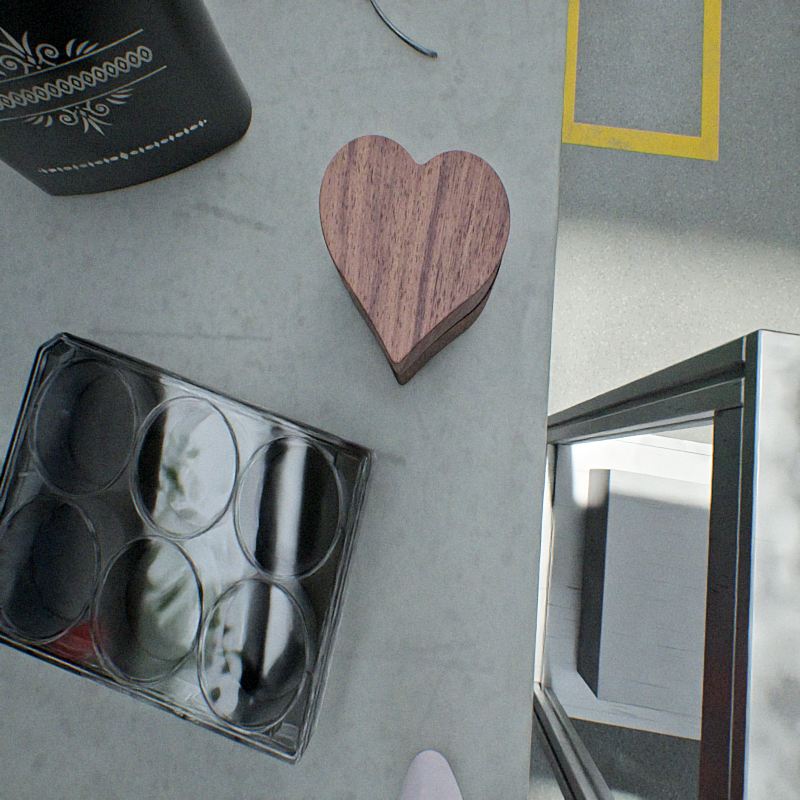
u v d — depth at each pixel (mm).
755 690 304
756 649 306
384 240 149
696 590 748
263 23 201
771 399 320
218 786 174
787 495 314
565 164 1076
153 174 190
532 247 191
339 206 150
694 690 735
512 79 197
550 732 697
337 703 176
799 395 320
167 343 188
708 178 1071
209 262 191
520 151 195
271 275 191
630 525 758
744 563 318
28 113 151
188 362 188
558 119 196
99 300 190
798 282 1048
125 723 176
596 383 1031
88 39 136
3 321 190
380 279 148
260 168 195
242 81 198
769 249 1055
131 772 174
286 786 173
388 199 151
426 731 175
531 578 179
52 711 176
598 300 1048
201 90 167
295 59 199
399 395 186
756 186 1068
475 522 181
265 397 186
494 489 182
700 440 1018
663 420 451
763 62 1095
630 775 959
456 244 149
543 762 962
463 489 182
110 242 192
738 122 1082
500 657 177
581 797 559
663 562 753
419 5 201
